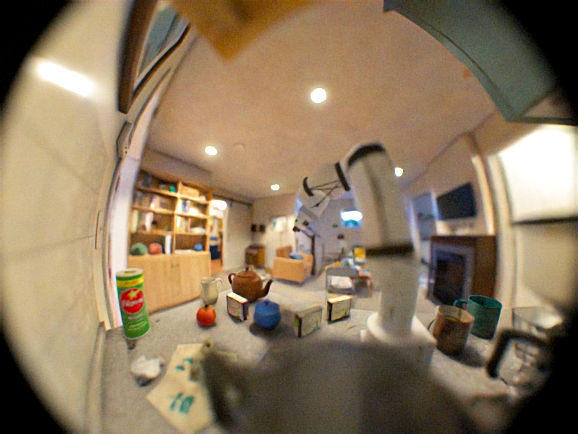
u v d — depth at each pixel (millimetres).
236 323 307
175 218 1463
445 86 399
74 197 68
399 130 999
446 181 1101
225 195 3386
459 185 883
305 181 392
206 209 1990
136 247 984
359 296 1855
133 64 71
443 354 110
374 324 205
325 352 57
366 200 171
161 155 1373
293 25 333
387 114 854
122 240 801
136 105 215
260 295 431
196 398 83
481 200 606
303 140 1450
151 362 105
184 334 215
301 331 268
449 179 1039
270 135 1364
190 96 708
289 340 255
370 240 163
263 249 3927
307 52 483
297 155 1803
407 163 1575
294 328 304
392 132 1059
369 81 604
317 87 739
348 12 238
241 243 3845
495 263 456
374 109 843
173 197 1573
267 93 808
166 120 872
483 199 582
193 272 1609
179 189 1513
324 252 4203
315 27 336
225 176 2494
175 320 253
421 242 2308
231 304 349
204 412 67
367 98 753
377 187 155
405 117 816
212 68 535
